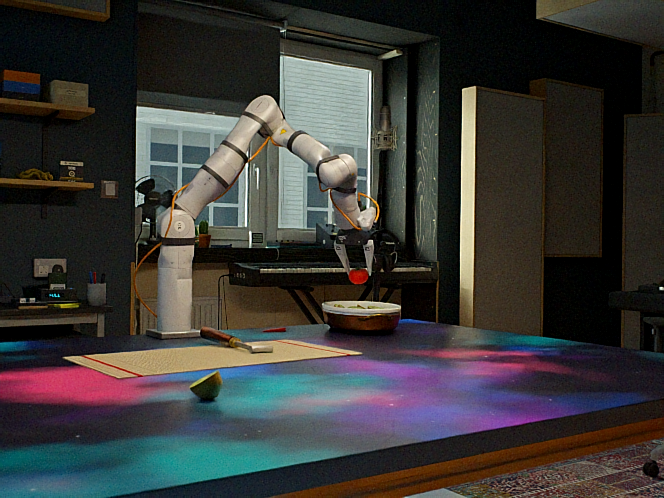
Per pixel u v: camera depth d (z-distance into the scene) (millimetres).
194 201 2147
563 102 5405
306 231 4994
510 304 4919
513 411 1193
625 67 6045
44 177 3383
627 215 5610
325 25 4731
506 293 4899
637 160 5587
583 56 5760
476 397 1301
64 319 3187
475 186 4738
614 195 5978
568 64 5666
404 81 5161
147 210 4234
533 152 5030
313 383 1412
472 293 4737
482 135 4775
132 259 3835
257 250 4492
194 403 1222
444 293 5000
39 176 3370
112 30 3776
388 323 2167
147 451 937
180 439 997
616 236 5995
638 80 6139
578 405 1245
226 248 4381
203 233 4485
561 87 5391
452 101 5028
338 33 4906
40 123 3590
